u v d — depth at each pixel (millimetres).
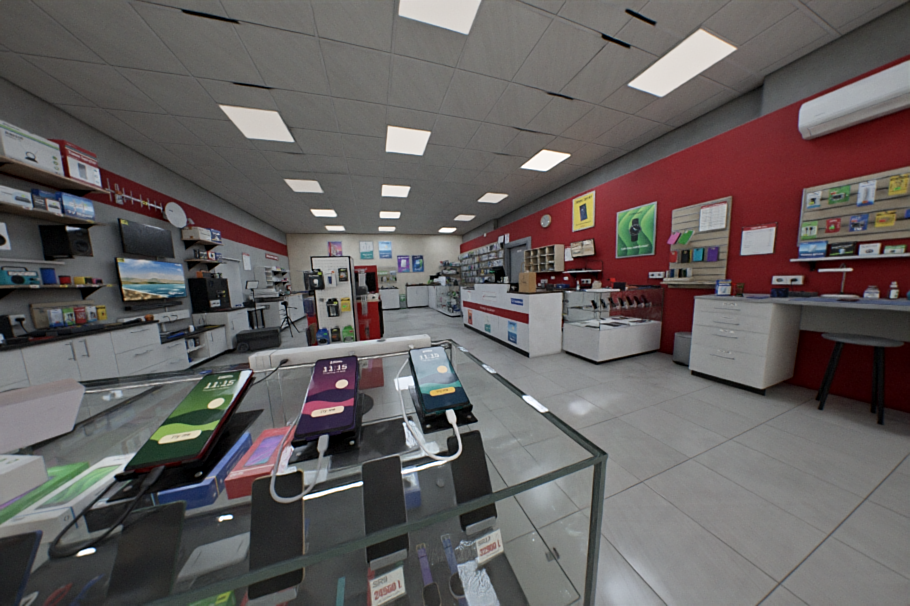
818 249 1800
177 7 1418
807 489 1056
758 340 1852
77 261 2216
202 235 3673
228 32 1593
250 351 3948
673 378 2293
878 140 1566
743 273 2281
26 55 1614
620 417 1721
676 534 917
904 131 1477
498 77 2108
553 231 4801
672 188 2799
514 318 3361
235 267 4944
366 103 2362
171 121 2418
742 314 1932
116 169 2628
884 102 1457
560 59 1935
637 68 2029
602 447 1431
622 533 936
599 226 3797
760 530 903
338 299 1805
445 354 460
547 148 3365
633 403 1896
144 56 1709
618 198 3455
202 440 271
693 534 911
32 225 1909
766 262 2129
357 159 3474
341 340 1841
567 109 2554
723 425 1552
